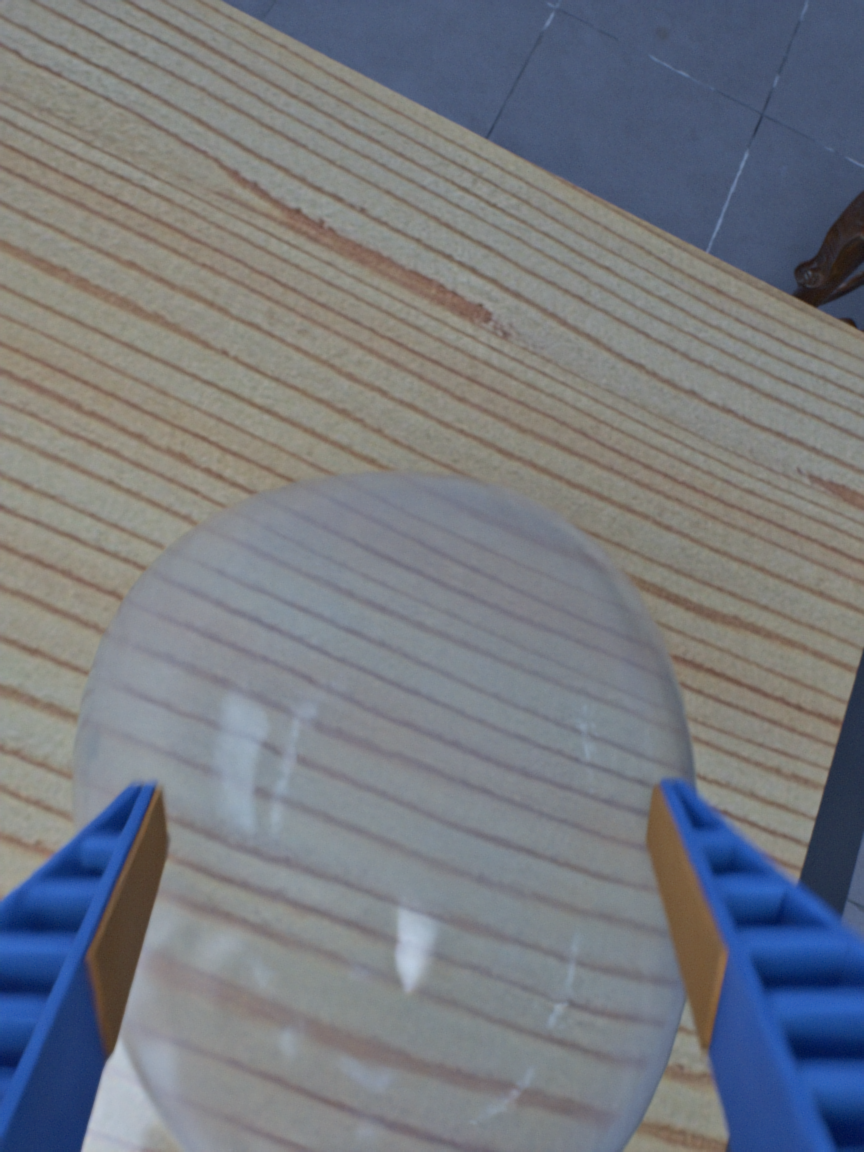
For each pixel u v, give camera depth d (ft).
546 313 2.044
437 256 2.034
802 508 2.022
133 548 1.729
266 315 1.917
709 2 6.254
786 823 1.810
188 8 2.098
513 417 1.955
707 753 1.822
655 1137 1.606
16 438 1.747
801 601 1.956
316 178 2.034
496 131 5.624
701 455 2.014
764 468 2.034
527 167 2.148
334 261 1.983
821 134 6.102
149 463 1.781
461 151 2.126
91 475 1.753
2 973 0.429
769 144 5.995
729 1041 0.425
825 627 1.949
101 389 1.806
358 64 5.574
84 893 0.456
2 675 1.623
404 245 2.027
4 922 0.445
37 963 0.426
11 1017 0.390
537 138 5.666
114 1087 1.480
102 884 0.458
